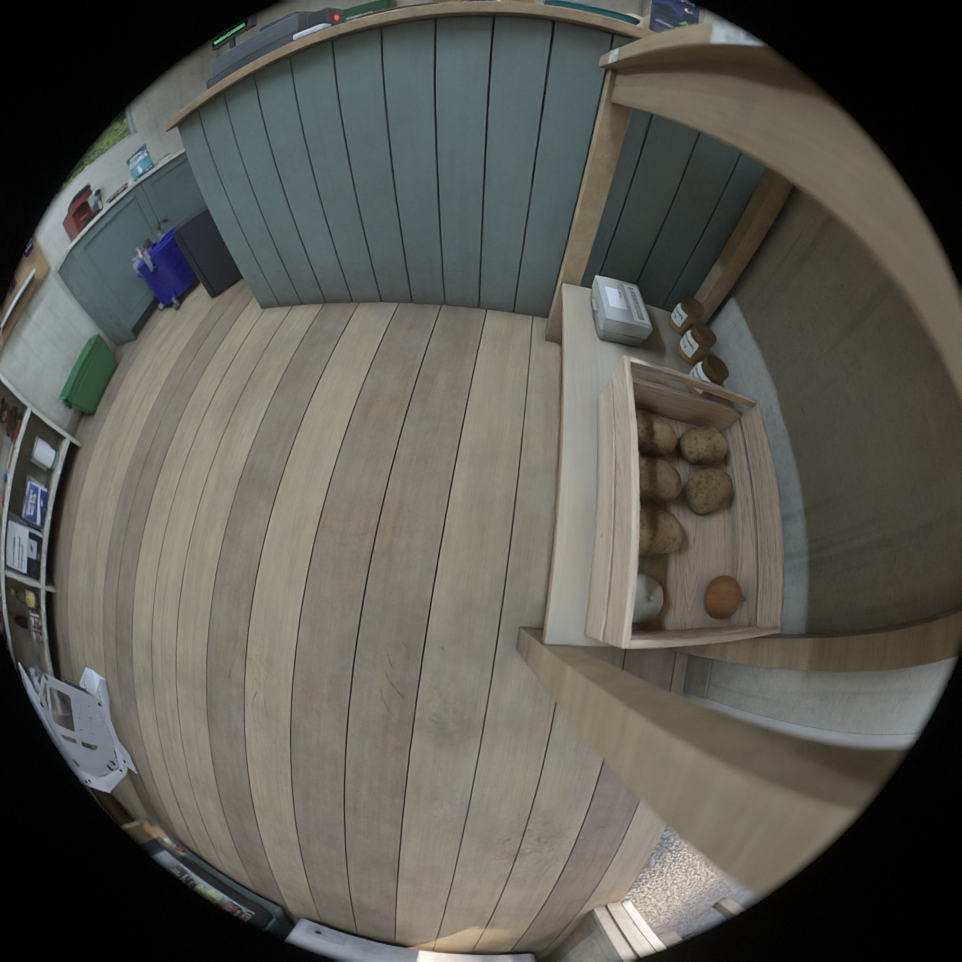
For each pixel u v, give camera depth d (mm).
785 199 250
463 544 665
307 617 585
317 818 366
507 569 654
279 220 588
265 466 707
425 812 419
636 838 356
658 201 472
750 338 509
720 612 363
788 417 406
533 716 532
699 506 437
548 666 339
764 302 440
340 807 397
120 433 722
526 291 832
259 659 532
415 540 663
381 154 448
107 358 763
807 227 238
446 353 849
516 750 499
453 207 598
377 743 489
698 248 548
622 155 392
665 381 580
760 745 60
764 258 403
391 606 610
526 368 840
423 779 460
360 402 782
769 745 57
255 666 523
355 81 242
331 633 577
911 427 118
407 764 474
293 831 322
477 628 602
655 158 371
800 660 230
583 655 329
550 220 602
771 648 299
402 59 206
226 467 700
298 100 248
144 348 903
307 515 669
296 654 550
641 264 656
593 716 186
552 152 428
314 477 703
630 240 599
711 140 265
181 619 531
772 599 315
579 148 404
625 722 143
